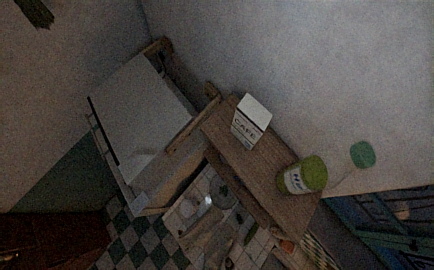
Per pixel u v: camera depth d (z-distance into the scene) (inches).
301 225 14.27
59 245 35.78
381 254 22.67
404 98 6.47
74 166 38.65
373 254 23.97
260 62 14.17
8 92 18.69
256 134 13.73
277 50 11.91
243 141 16.74
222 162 26.79
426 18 4.49
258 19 11.62
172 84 36.55
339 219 26.65
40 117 24.97
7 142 21.59
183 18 20.28
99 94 22.65
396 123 7.33
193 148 30.72
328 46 8.57
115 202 64.92
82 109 32.26
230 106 19.30
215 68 21.35
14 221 27.77
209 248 33.38
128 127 20.75
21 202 29.25
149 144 20.00
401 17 5.16
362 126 9.24
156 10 25.52
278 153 17.23
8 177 24.26
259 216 23.58
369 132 9.00
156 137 20.44
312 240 25.88
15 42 16.73
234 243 33.87
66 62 24.34
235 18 13.42
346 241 25.03
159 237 61.03
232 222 36.03
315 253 28.29
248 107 13.37
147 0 26.04
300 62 10.83
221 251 33.13
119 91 23.04
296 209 14.89
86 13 22.81
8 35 15.68
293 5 8.90
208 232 34.34
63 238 38.33
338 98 9.78
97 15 24.44
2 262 24.96
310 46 9.53
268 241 34.54
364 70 7.55
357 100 8.72
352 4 6.45
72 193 43.20
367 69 7.39
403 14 5.06
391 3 5.22
